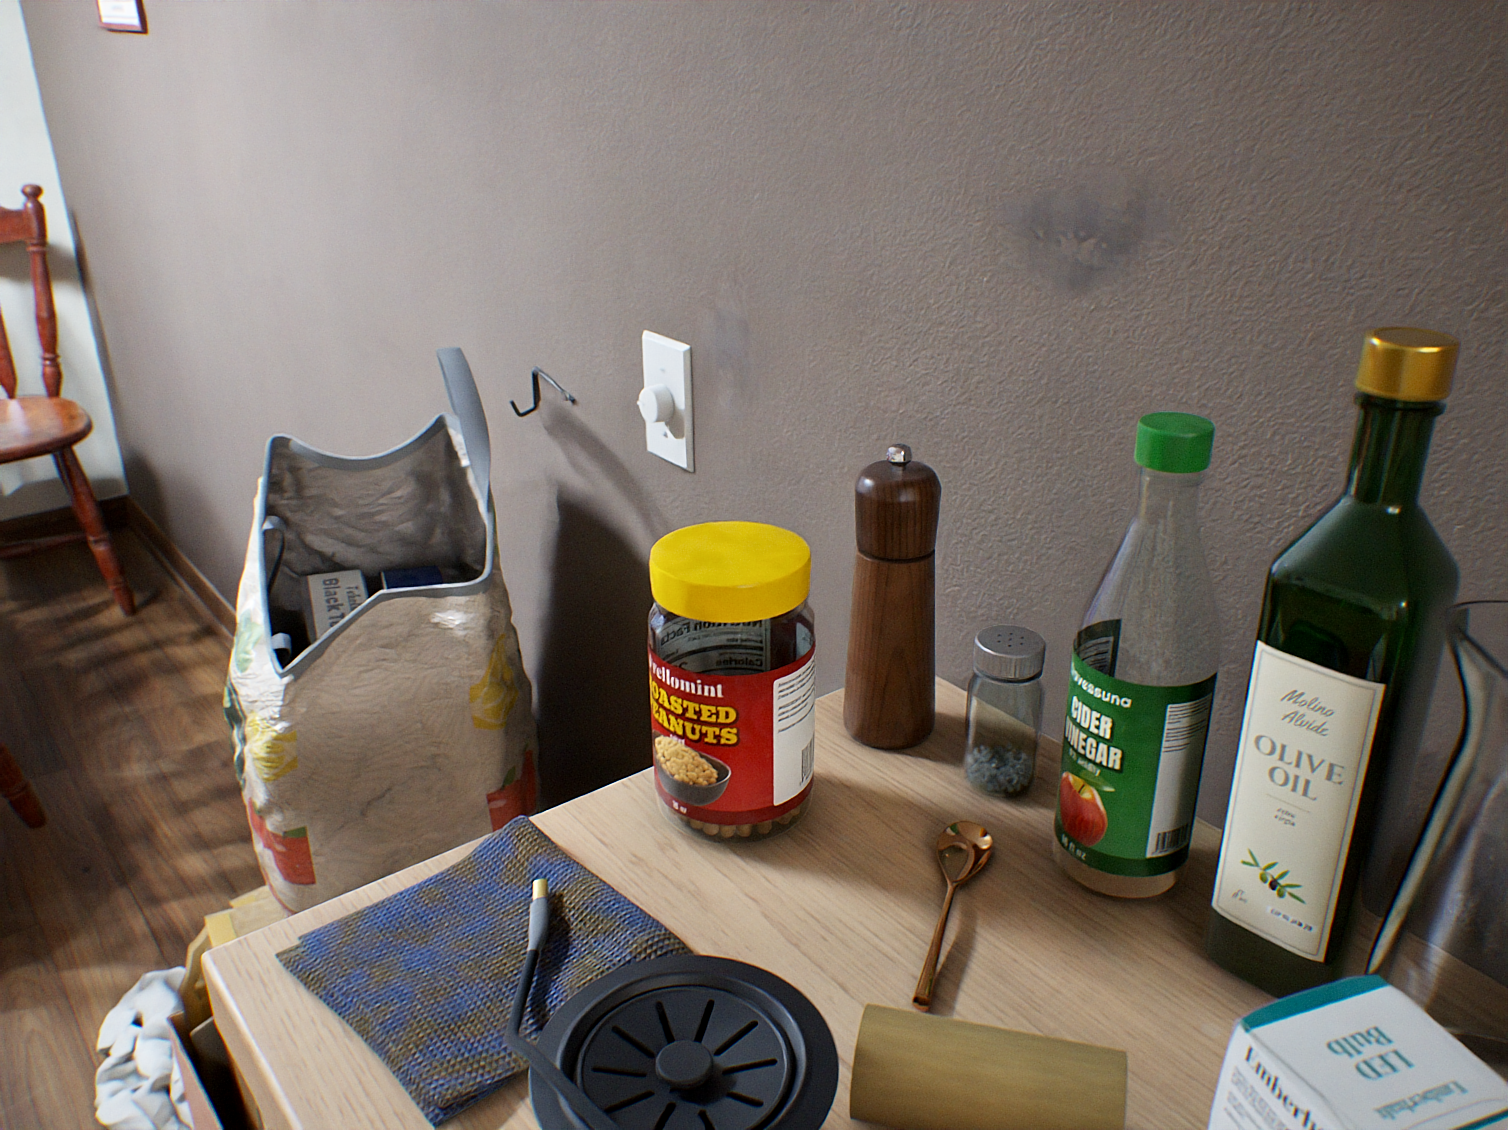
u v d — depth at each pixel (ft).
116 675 8.666
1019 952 1.950
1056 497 2.624
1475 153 1.827
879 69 2.711
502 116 4.067
